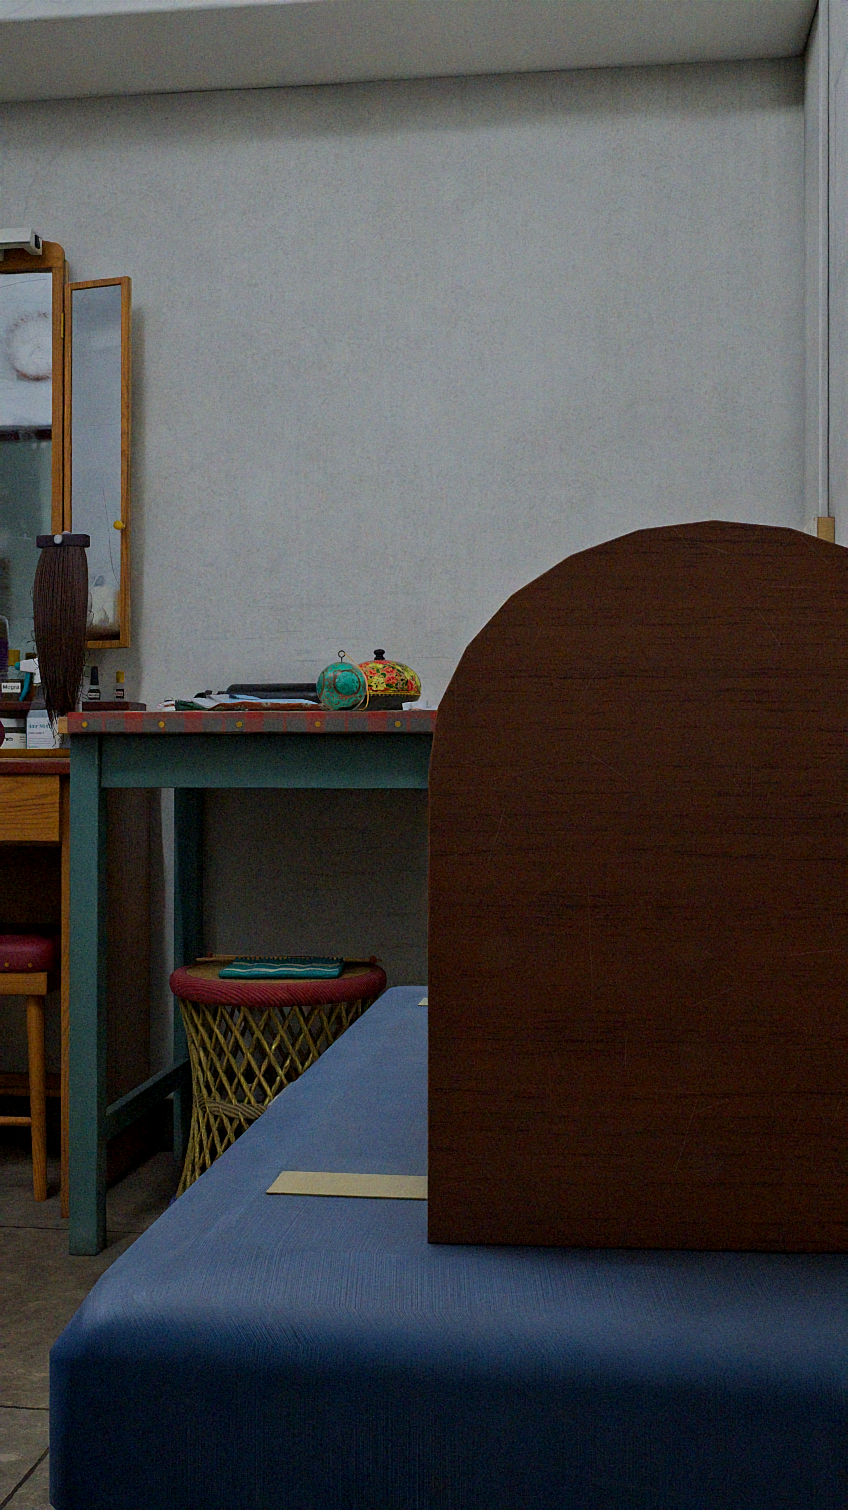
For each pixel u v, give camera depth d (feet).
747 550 1.782
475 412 8.761
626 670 1.793
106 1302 1.689
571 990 1.796
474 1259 1.755
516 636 1.803
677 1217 1.786
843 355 7.038
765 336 8.548
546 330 8.710
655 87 8.634
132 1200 7.956
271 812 8.910
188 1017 7.444
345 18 8.080
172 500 8.996
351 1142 2.292
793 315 8.529
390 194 8.831
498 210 8.748
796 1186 1.775
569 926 1.797
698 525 1.787
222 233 8.962
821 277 7.512
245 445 8.939
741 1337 1.591
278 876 8.904
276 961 7.834
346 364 8.861
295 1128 2.400
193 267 8.984
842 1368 1.564
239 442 8.944
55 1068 9.078
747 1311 1.627
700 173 8.599
